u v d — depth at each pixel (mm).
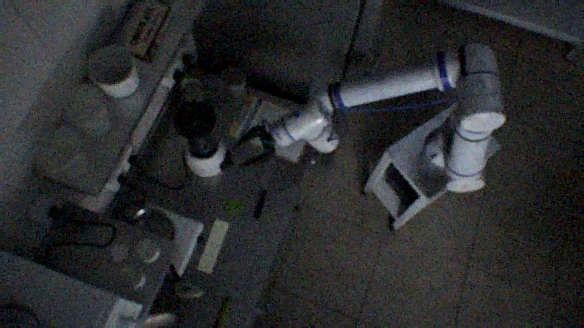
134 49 1436
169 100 2066
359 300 2729
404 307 2723
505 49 3377
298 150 2093
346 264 2800
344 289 2748
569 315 2736
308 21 1697
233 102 2138
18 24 1089
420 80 1616
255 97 2180
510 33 3428
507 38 3411
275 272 2771
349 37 1695
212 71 2302
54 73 1275
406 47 3356
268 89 2262
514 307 2742
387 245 2848
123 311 1270
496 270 2815
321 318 2687
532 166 3061
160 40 1481
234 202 2003
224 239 1947
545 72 3319
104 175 1318
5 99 1132
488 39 3403
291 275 2767
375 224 2892
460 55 1537
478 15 3476
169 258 1499
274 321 2674
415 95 3220
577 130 3165
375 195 2958
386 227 2889
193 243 1879
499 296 2762
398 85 1652
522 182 3020
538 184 3018
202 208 1991
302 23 1720
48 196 1392
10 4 1045
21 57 1135
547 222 2931
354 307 2714
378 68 3287
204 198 2006
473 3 3220
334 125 2355
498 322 2710
